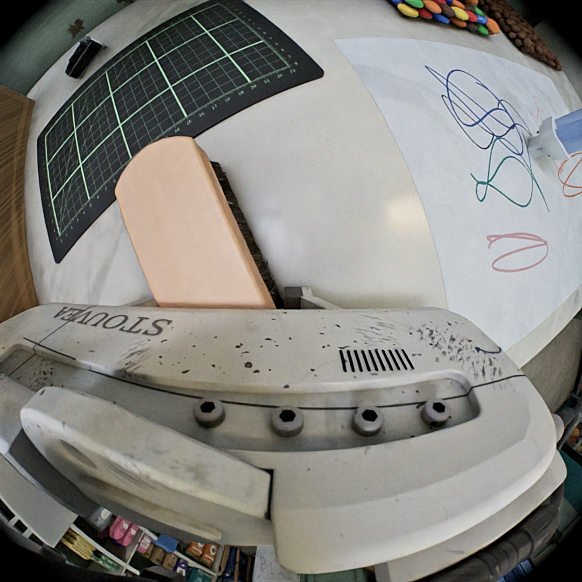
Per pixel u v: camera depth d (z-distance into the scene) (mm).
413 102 113
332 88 115
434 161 119
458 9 62
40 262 140
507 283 127
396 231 127
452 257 127
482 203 120
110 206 131
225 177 122
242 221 119
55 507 55
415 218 125
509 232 122
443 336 58
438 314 71
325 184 125
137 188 85
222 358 52
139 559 676
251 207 129
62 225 132
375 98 114
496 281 127
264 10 102
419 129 116
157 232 88
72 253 137
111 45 105
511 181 115
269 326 66
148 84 114
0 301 98
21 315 56
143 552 640
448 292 130
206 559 1028
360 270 131
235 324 67
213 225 87
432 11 74
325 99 117
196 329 64
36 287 143
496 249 124
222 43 108
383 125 118
